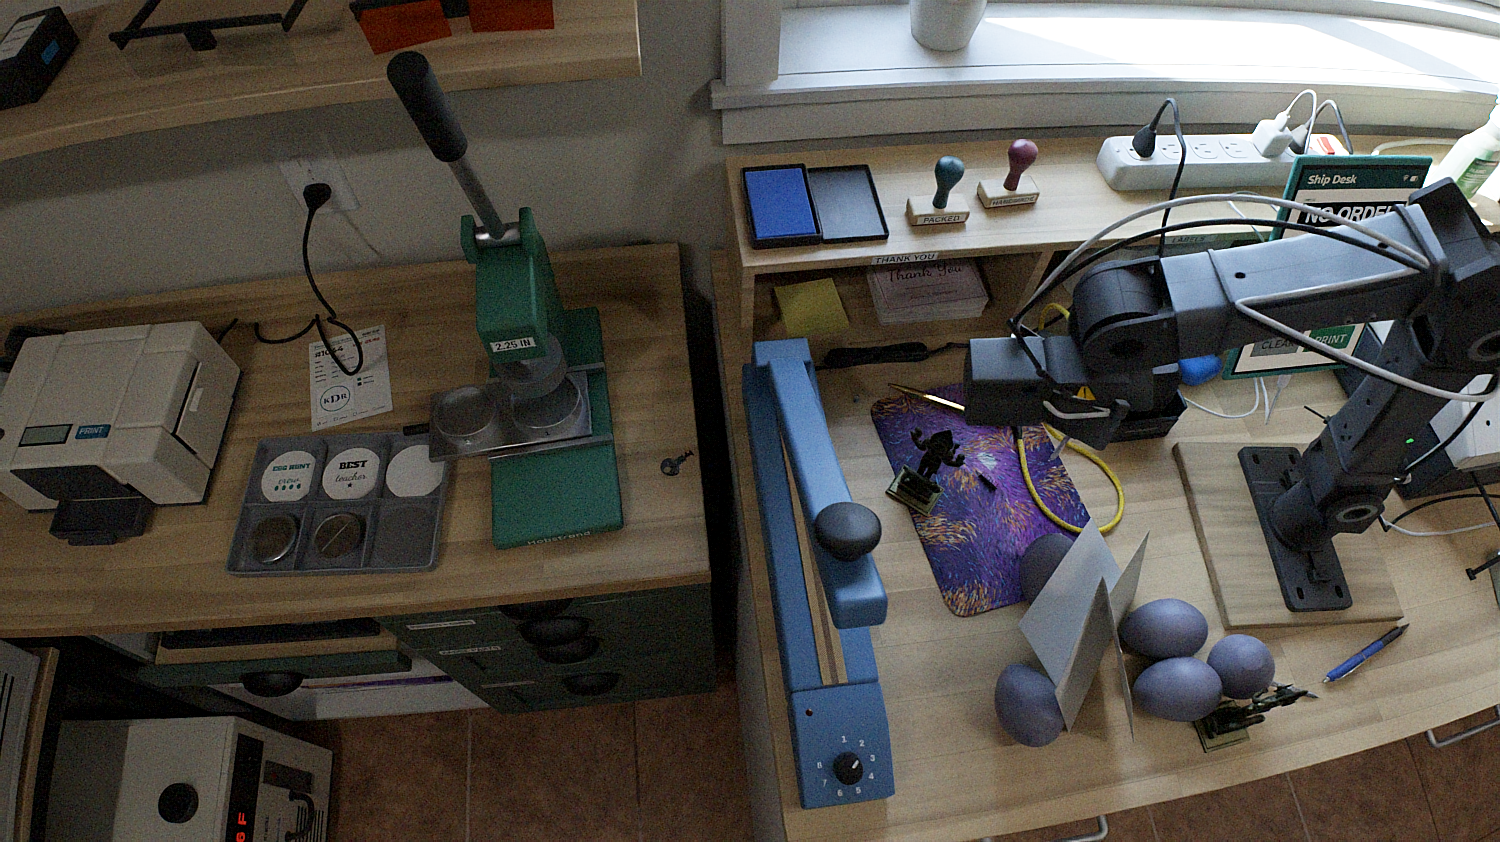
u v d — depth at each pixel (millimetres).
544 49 565
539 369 784
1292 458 818
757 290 963
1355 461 615
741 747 1504
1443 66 896
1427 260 415
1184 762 668
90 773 1062
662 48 771
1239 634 677
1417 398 526
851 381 890
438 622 944
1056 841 744
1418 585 758
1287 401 885
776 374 751
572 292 1010
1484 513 804
